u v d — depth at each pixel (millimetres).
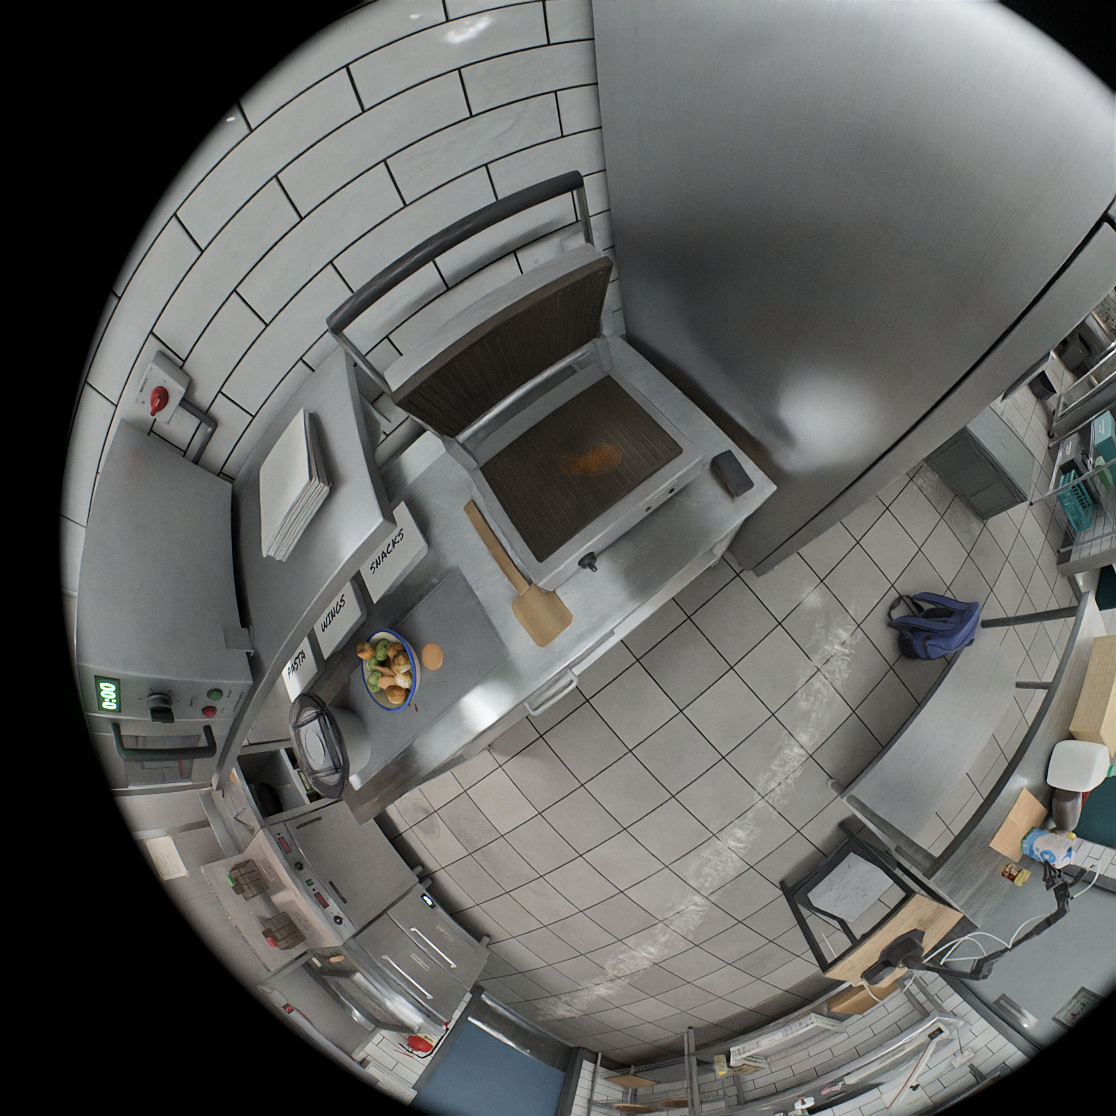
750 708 1472
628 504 645
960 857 515
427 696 620
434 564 699
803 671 1518
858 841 1103
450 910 1034
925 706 1264
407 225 306
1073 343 2136
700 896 1195
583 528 627
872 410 440
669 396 820
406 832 1173
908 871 1001
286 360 294
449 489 746
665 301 645
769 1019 810
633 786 1363
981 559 1681
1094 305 103
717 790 1367
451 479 753
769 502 908
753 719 1459
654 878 1224
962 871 498
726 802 1350
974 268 189
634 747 1415
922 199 175
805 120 176
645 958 1044
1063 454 1670
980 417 1449
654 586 704
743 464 777
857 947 581
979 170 106
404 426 638
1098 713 499
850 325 370
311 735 471
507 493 628
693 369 762
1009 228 128
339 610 605
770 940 1091
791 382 542
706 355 682
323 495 288
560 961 996
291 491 255
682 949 1075
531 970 940
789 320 446
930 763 1189
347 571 290
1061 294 128
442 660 644
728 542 1200
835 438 547
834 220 268
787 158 234
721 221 383
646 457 652
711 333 615
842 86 115
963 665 1310
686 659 1524
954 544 1699
